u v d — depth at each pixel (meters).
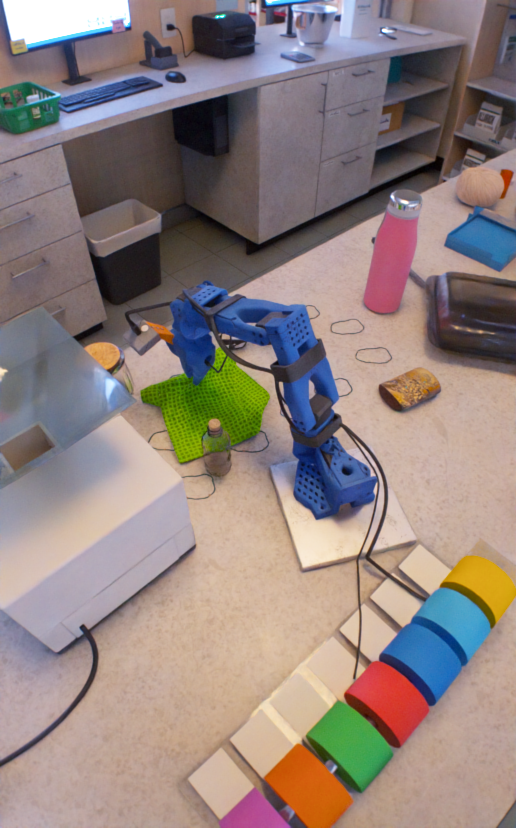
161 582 0.589
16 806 0.432
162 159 2.576
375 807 0.441
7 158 1.466
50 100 1.509
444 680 0.453
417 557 0.599
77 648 0.537
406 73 3.059
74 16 1.694
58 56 1.861
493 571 0.513
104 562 0.474
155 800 0.443
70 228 1.779
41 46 1.688
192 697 0.507
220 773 0.451
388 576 0.579
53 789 0.445
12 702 0.496
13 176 1.491
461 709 0.498
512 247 1.051
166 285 2.493
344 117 2.424
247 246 2.641
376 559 0.610
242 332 0.556
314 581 0.592
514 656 0.533
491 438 0.735
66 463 0.495
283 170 2.363
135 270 2.309
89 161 2.301
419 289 0.975
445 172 3.123
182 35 2.161
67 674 0.518
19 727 0.480
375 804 0.442
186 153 2.589
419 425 0.750
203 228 2.858
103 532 0.447
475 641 0.476
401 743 0.426
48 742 0.473
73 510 0.461
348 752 0.405
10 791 0.440
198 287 0.633
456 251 1.067
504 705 0.499
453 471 0.696
